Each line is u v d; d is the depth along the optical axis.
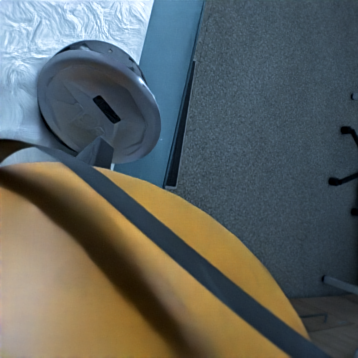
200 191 1.365
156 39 0.452
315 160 1.767
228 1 1.441
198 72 1.357
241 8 1.481
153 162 0.450
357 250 2.000
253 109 1.525
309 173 1.741
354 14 1.974
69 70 0.315
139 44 0.438
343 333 1.146
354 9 1.975
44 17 0.374
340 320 1.297
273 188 1.596
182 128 1.040
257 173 1.539
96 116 0.340
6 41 0.353
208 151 1.386
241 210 1.486
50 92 0.336
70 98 0.334
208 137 1.386
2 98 0.352
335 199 1.865
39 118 0.372
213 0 1.397
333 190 1.855
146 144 0.345
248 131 1.509
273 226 1.596
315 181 1.768
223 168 1.430
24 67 0.363
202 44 1.367
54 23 0.380
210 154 1.392
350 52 1.944
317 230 1.779
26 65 0.365
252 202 1.522
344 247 1.921
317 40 1.774
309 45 1.738
